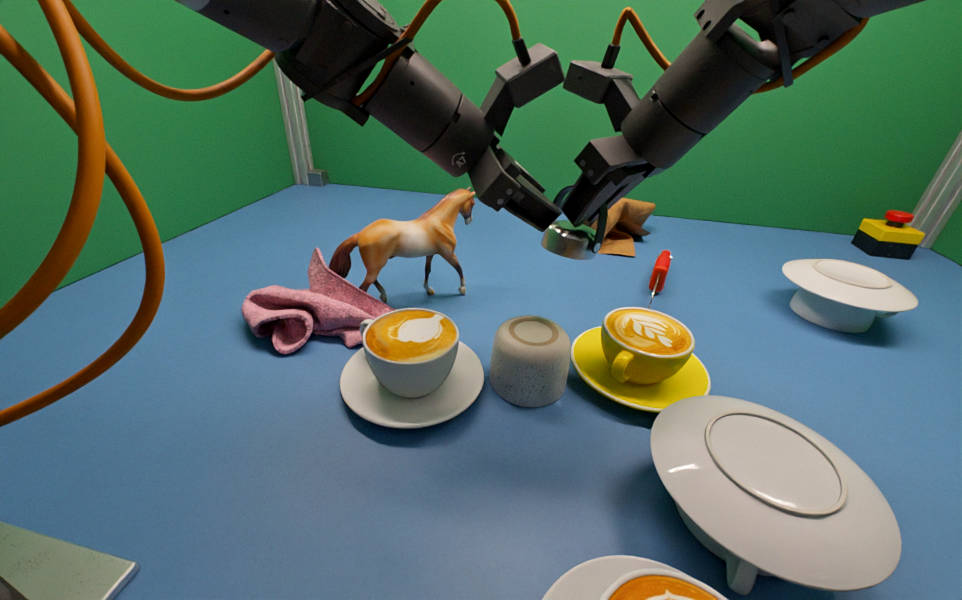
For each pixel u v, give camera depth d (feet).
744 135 2.828
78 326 1.728
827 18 0.784
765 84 0.971
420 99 0.983
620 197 1.350
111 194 2.153
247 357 1.592
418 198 3.395
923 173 2.713
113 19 2.047
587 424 1.356
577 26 2.735
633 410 1.417
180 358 1.574
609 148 1.040
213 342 1.665
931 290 2.268
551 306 1.991
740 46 0.871
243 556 0.971
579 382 1.531
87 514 1.045
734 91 0.928
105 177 2.113
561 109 2.997
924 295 2.215
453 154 1.083
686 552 1.012
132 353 1.590
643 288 2.179
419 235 1.764
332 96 0.965
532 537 1.031
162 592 0.902
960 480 1.217
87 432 1.263
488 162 1.047
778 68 0.922
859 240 2.761
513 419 1.364
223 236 2.590
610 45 1.144
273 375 1.509
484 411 1.391
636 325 1.496
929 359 1.723
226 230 2.675
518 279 2.221
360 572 0.949
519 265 2.370
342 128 3.424
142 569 0.940
